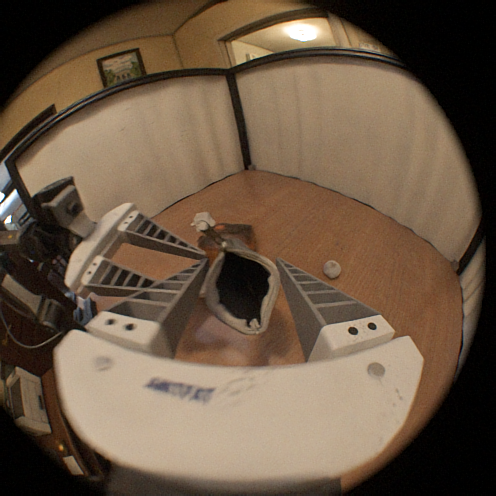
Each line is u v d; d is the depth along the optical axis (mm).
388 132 267
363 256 393
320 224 533
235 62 630
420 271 268
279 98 548
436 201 205
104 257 153
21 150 182
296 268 114
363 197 560
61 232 147
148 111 534
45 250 144
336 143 515
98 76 466
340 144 501
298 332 75
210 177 971
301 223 557
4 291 126
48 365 503
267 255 489
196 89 574
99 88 559
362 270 364
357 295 324
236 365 297
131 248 683
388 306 266
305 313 68
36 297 224
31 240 125
